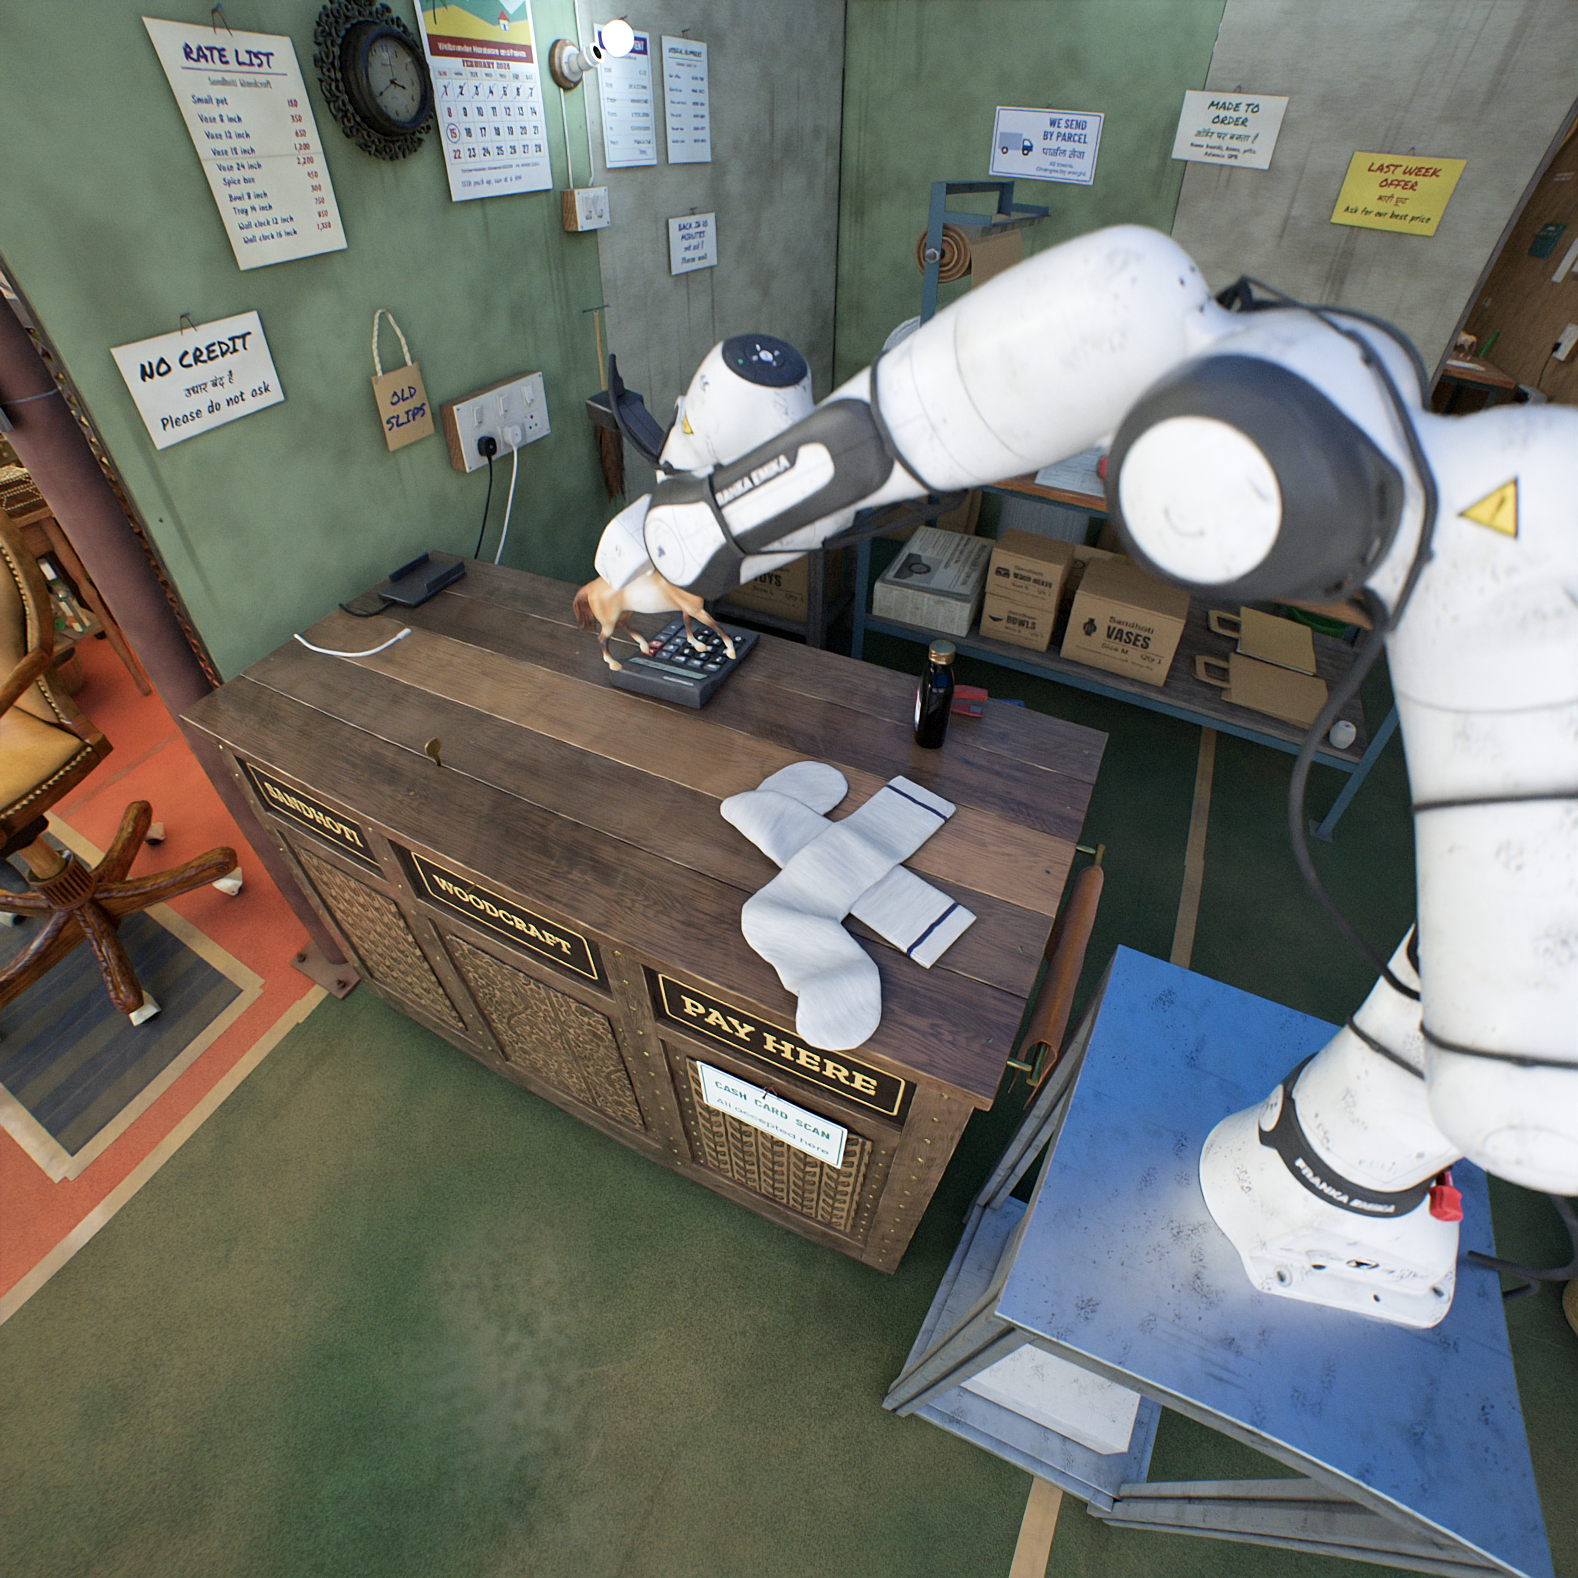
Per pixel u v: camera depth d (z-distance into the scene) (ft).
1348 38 5.860
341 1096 4.877
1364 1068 1.430
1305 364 0.884
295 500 4.167
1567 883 0.927
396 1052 5.156
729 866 2.838
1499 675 0.882
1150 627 6.600
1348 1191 1.505
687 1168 4.287
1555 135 5.671
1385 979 1.351
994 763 3.268
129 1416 3.422
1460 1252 1.750
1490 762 0.943
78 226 2.757
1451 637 0.914
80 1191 4.228
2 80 2.451
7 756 4.266
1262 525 0.890
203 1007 5.297
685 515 1.804
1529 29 5.407
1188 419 0.894
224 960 5.622
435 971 4.194
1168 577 1.043
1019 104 7.276
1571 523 0.780
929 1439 3.536
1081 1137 2.058
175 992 5.373
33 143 2.568
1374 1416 1.502
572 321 5.692
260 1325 3.776
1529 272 12.397
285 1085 4.898
